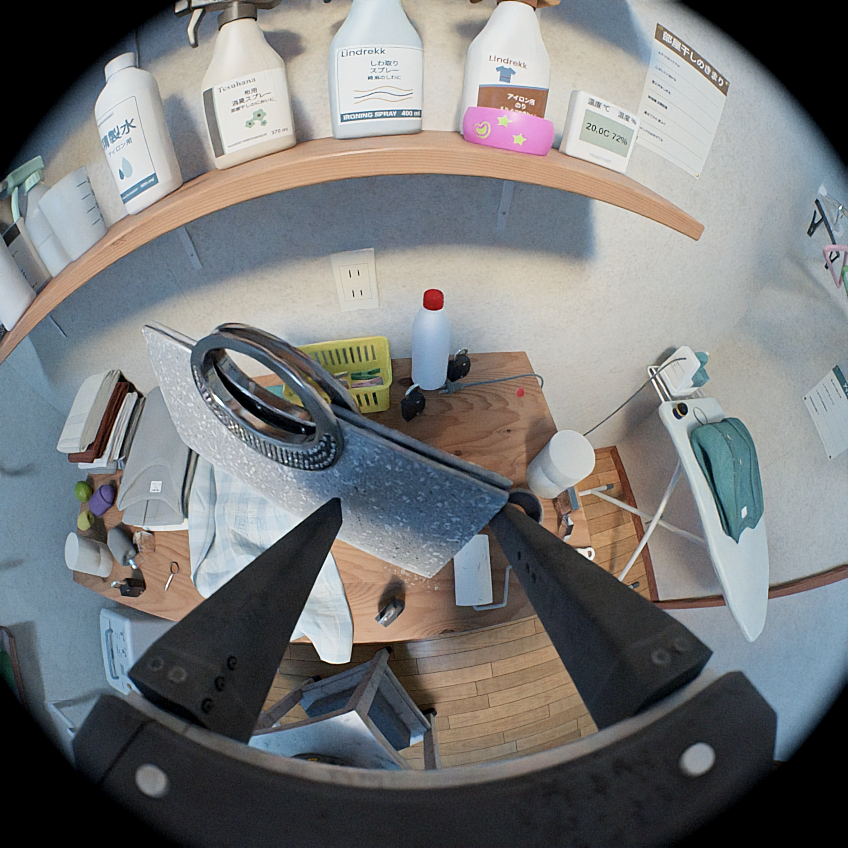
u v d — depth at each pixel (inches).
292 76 5.27
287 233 13.04
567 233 14.88
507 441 20.39
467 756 25.87
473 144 5.34
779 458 16.93
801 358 12.53
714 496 18.35
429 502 5.14
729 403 25.29
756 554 14.99
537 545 3.56
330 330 20.29
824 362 9.16
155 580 13.31
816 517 10.01
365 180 11.31
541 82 4.54
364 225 13.70
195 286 13.93
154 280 12.16
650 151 8.49
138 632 17.83
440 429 20.71
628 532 46.26
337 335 20.85
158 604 12.42
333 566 15.65
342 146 5.04
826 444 9.60
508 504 5.29
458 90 7.23
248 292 15.75
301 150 5.54
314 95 6.54
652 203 5.38
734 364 23.55
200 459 16.73
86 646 11.33
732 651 16.78
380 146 4.55
